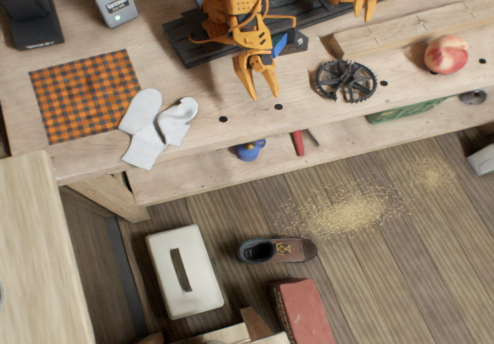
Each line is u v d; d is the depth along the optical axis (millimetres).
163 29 891
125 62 897
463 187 1758
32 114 848
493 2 946
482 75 922
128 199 1321
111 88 874
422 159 1793
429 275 1625
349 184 1742
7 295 395
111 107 859
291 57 919
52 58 895
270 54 750
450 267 1638
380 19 964
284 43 762
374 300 1584
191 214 1671
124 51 907
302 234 1661
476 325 1568
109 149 828
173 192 1451
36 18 891
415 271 1628
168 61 904
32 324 387
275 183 1730
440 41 866
